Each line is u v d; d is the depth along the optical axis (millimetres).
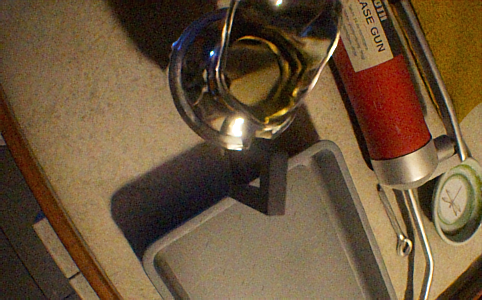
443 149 353
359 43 294
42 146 241
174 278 297
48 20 226
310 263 355
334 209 354
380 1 292
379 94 310
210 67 199
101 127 259
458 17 387
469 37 399
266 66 256
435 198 393
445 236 410
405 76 312
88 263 245
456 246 457
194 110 206
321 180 343
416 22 313
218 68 175
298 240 345
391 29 301
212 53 200
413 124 322
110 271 277
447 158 364
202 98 204
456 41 390
